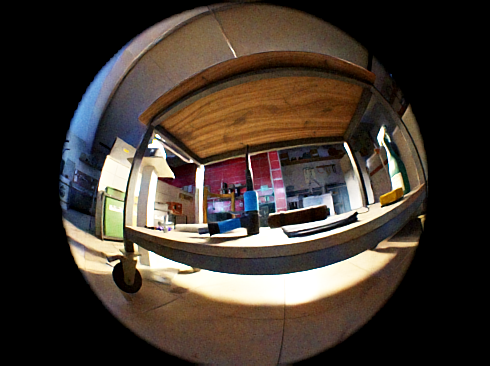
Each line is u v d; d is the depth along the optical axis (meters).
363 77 0.148
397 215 0.074
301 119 0.555
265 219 3.455
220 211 4.116
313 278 0.392
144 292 0.212
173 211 1.901
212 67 0.273
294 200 3.348
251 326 0.160
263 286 0.431
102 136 1.951
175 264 0.653
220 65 0.270
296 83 0.342
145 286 0.260
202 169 0.901
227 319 0.196
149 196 0.647
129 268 0.210
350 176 2.551
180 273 0.539
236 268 0.149
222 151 0.845
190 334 0.093
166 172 0.831
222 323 0.173
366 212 0.202
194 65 1.450
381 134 0.198
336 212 3.177
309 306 0.200
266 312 0.227
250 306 0.274
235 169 4.691
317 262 0.120
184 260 0.174
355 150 3.207
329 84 0.295
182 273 0.546
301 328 0.108
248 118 0.565
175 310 0.187
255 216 0.327
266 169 4.333
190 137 0.655
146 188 0.644
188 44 0.854
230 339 0.101
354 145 3.458
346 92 0.295
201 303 0.275
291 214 0.495
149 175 0.676
